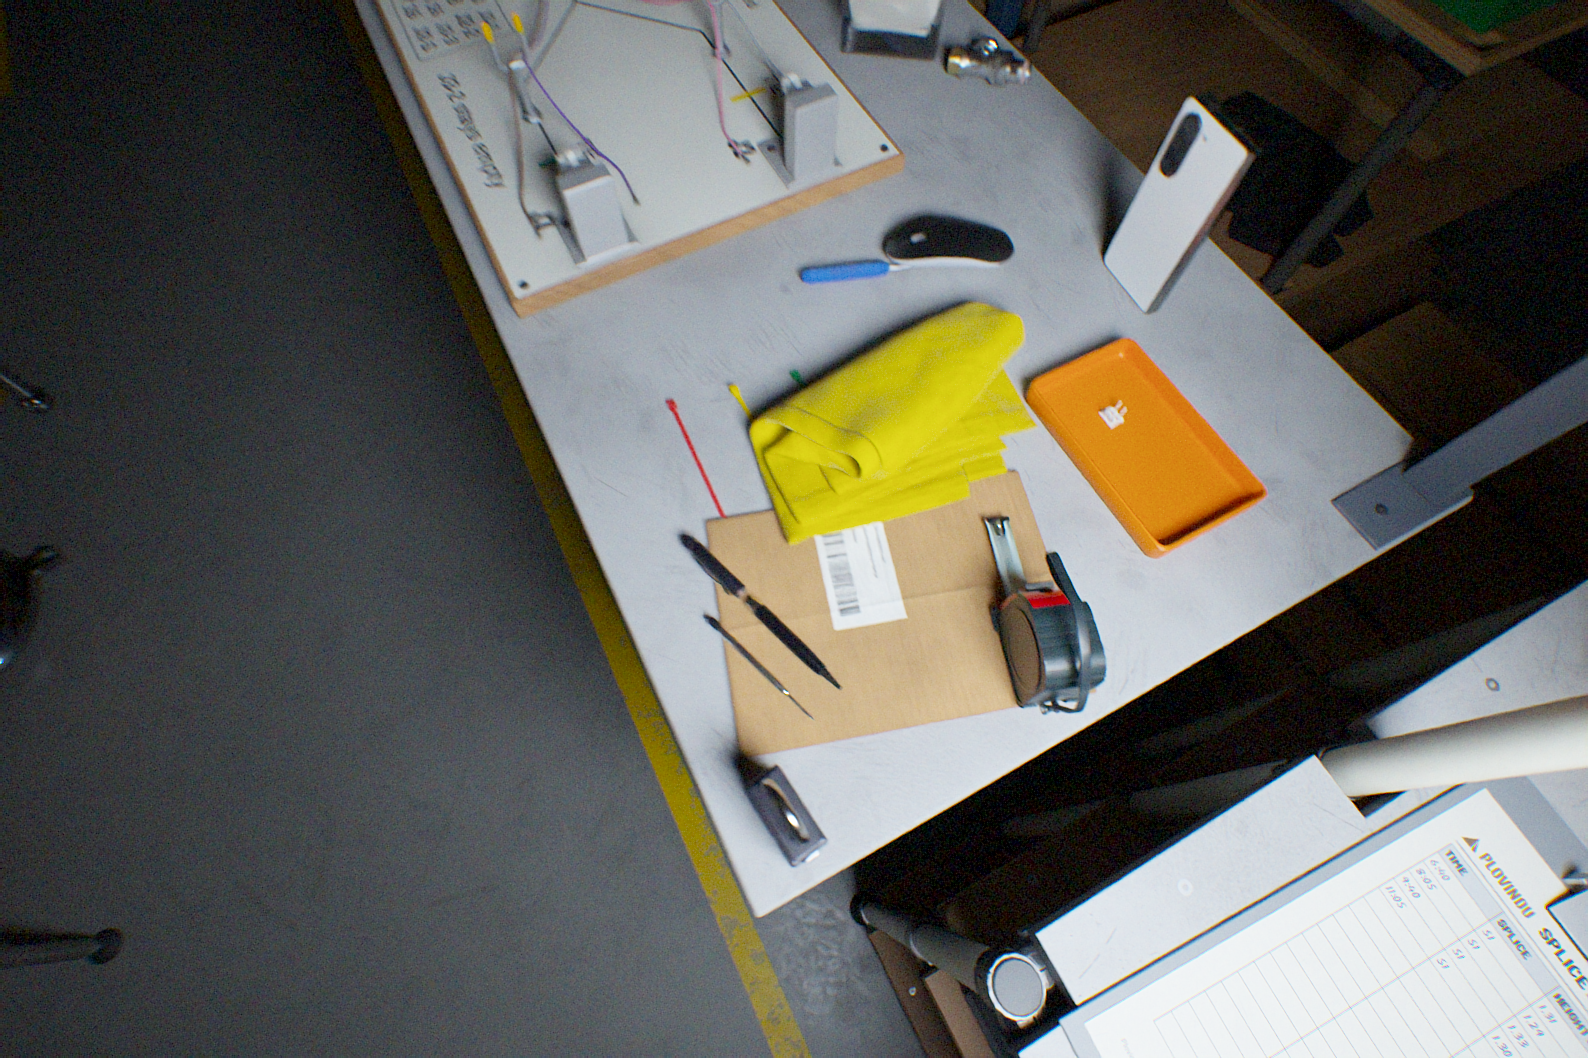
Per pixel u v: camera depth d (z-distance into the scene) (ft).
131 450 5.117
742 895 3.932
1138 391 1.915
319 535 4.835
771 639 1.638
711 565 1.677
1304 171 3.630
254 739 4.290
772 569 1.708
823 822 1.493
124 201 6.129
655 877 3.972
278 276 5.774
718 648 1.646
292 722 4.329
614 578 1.717
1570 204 6.007
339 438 5.147
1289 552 1.734
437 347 5.473
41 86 6.752
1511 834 1.373
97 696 4.401
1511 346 4.924
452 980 3.778
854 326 2.023
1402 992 1.270
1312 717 2.377
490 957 3.820
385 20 2.512
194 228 5.995
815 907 3.906
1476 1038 1.242
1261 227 3.724
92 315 5.622
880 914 2.961
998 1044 1.934
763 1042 3.658
